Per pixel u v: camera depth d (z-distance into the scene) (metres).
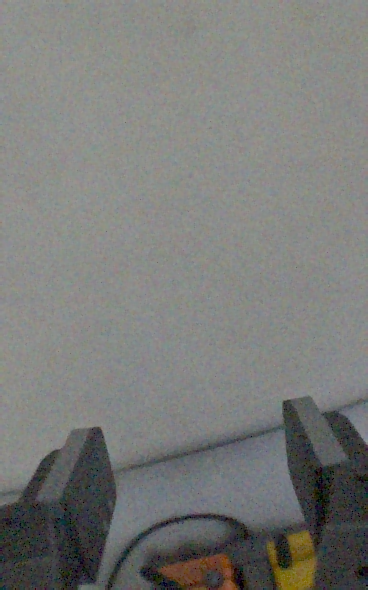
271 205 0.312
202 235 0.322
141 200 0.294
